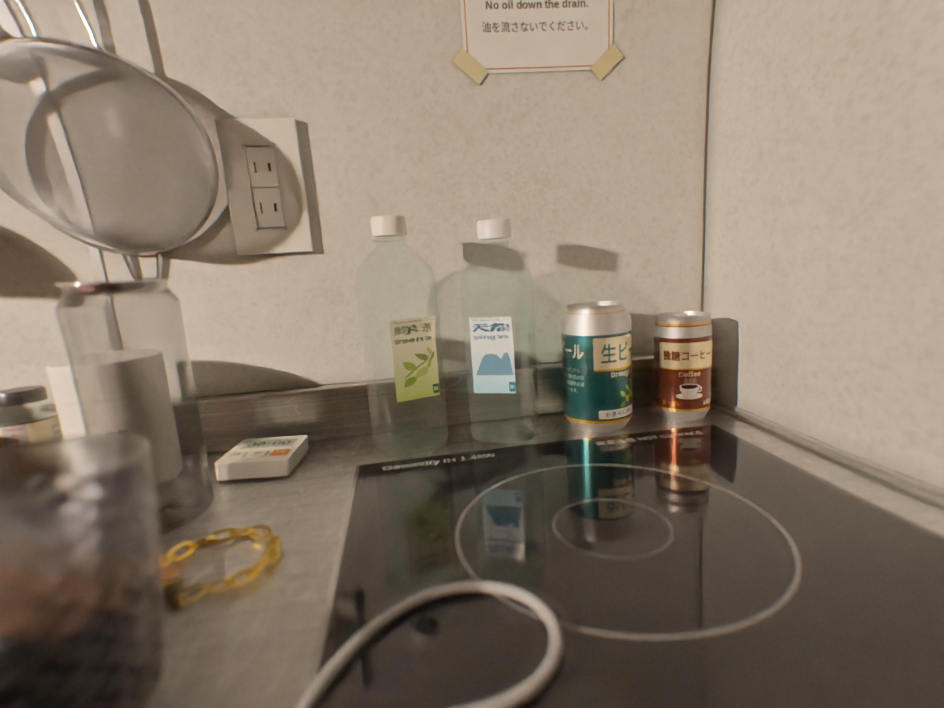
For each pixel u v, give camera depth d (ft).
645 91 1.759
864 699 0.673
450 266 1.767
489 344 1.536
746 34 1.619
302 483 1.422
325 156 1.653
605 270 1.847
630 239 1.840
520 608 0.835
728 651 0.729
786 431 1.558
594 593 0.861
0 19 1.506
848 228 1.311
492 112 1.701
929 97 1.155
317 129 1.637
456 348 1.820
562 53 1.697
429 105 1.671
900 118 1.198
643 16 1.717
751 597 0.832
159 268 1.630
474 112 1.693
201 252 1.652
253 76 1.589
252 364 1.733
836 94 1.333
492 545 1.022
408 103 1.661
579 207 1.795
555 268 1.820
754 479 1.234
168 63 1.556
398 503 1.228
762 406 1.670
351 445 1.695
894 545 0.964
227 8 1.554
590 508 1.142
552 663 0.702
